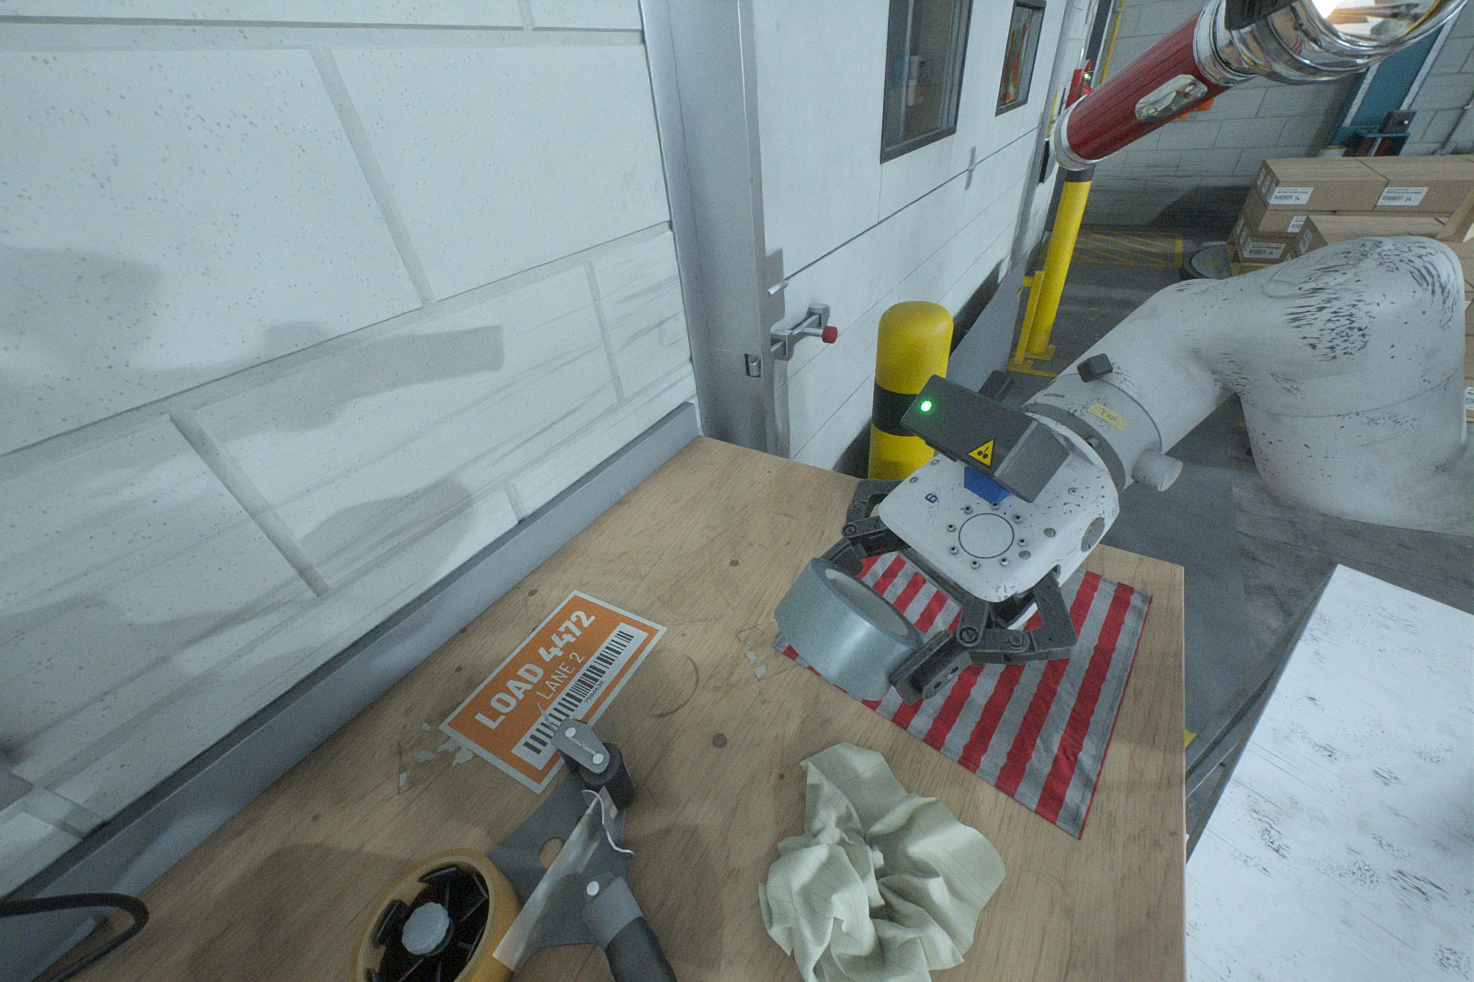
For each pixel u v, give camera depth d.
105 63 0.317
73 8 0.303
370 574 0.531
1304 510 1.893
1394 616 0.612
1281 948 0.399
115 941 0.385
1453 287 0.216
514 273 0.572
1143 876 0.375
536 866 0.410
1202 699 1.371
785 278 0.911
